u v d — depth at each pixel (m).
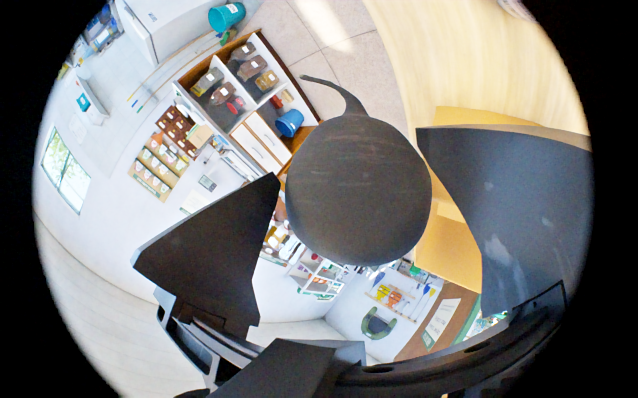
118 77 0.438
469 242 0.245
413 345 0.608
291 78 1.290
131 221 0.962
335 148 0.062
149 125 0.933
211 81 0.900
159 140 0.948
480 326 1.122
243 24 0.858
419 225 0.061
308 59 1.031
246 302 0.057
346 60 0.880
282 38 0.918
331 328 4.224
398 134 0.067
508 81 0.050
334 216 0.061
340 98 1.250
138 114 0.797
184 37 0.675
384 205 0.056
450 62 0.094
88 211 0.488
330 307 4.821
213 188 1.491
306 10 0.608
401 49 0.122
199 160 1.427
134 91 0.608
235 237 0.060
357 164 0.057
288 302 3.109
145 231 1.101
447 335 0.318
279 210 2.290
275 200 0.086
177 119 0.995
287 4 0.590
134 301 0.849
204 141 1.050
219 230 0.054
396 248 0.061
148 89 0.771
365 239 0.059
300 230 0.074
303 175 0.068
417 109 0.181
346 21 0.595
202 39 0.917
